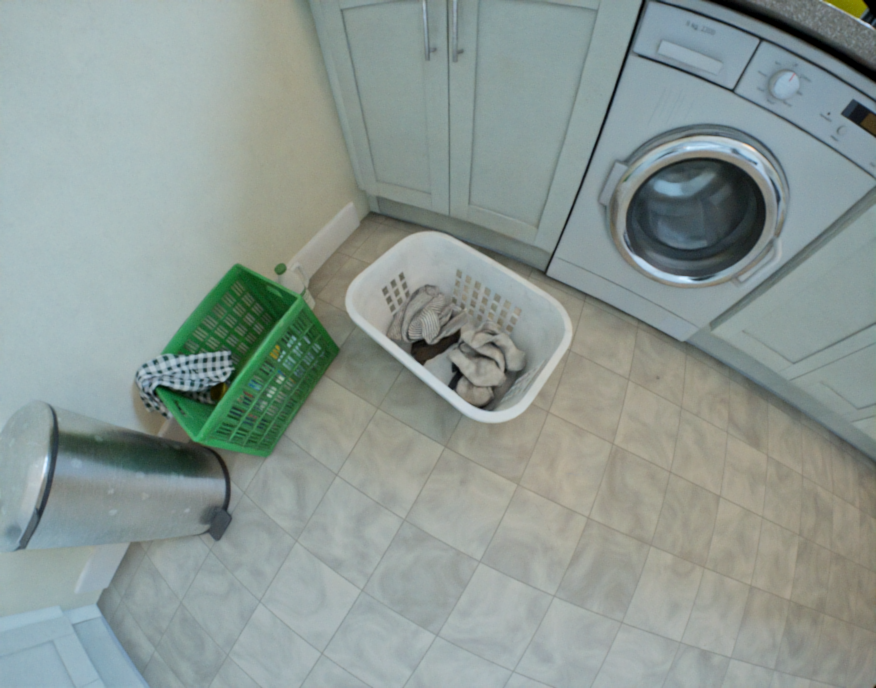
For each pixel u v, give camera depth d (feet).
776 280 1.453
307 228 3.070
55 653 0.875
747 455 2.064
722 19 0.658
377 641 1.715
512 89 1.627
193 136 1.485
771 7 0.432
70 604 1.349
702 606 1.520
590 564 1.883
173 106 1.244
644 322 2.883
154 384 1.736
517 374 2.669
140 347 1.802
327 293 3.304
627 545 1.907
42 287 0.985
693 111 1.126
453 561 2.008
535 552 1.986
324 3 1.445
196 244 1.952
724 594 1.519
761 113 0.868
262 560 2.023
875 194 0.626
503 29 1.281
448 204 2.933
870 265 0.833
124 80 0.900
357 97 2.205
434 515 2.190
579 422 2.452
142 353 1.835
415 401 2.653
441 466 2.374
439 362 2.802
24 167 0.671
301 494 2.303
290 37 1.606
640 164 1.534
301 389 2.572
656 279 2.183
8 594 0.822
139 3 0.698
